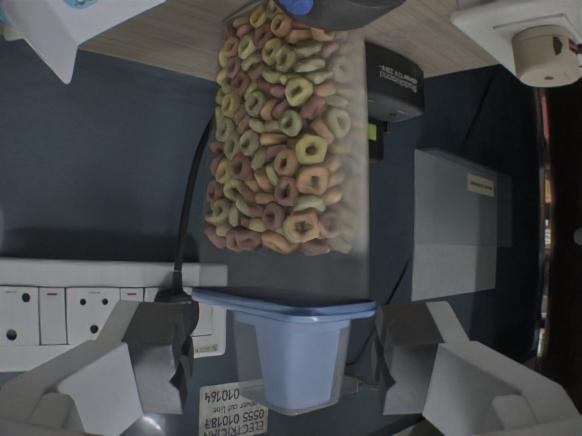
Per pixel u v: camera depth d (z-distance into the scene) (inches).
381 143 16.56
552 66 8.74
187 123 18.41
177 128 18.11
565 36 8.60
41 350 12.67
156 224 17.46
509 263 40.41
